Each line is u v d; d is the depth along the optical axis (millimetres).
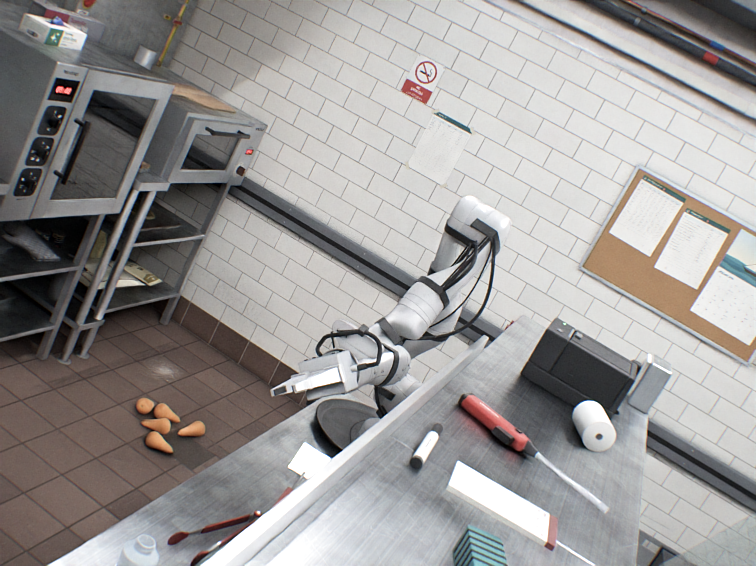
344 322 1335
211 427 3762
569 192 3846
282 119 4269
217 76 4361
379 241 4164
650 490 3857
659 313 3755
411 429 1087
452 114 3984
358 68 4111
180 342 4393
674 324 3752
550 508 1065
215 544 1539
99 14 3741
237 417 3961
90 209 3218
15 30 2769
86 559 1338
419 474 980
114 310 3916
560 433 1349
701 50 3535
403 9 4009
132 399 3654
